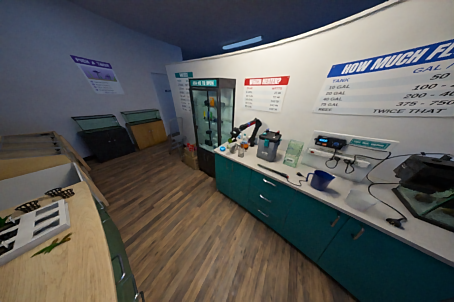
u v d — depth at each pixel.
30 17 2.218
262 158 1.399
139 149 3.308
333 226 0.963
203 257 1.308
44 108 2.407
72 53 2.451
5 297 0.632
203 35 2.812
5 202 1.307
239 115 1.837
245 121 1.808
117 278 0.771
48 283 0.635
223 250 1.351
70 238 0.755
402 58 0.933
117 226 1.614
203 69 1.955
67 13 2.381
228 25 2.372
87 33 2.518
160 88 3.655
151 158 2.944
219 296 1.124
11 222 0.837
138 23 2.577
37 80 2.316
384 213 0.896
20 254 0.735
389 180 1.166
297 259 1.327
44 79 2.346
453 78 0.894
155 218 1.658
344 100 1.107
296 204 1.126
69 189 1.006
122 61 2.875
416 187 0.848
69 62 2.448
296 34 2.952
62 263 0.678
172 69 2.464
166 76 3.700
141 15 2.292
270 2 1.854
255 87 1.521
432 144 1.002
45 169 1.363
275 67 1.319
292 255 1.347
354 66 1.025
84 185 1.085
